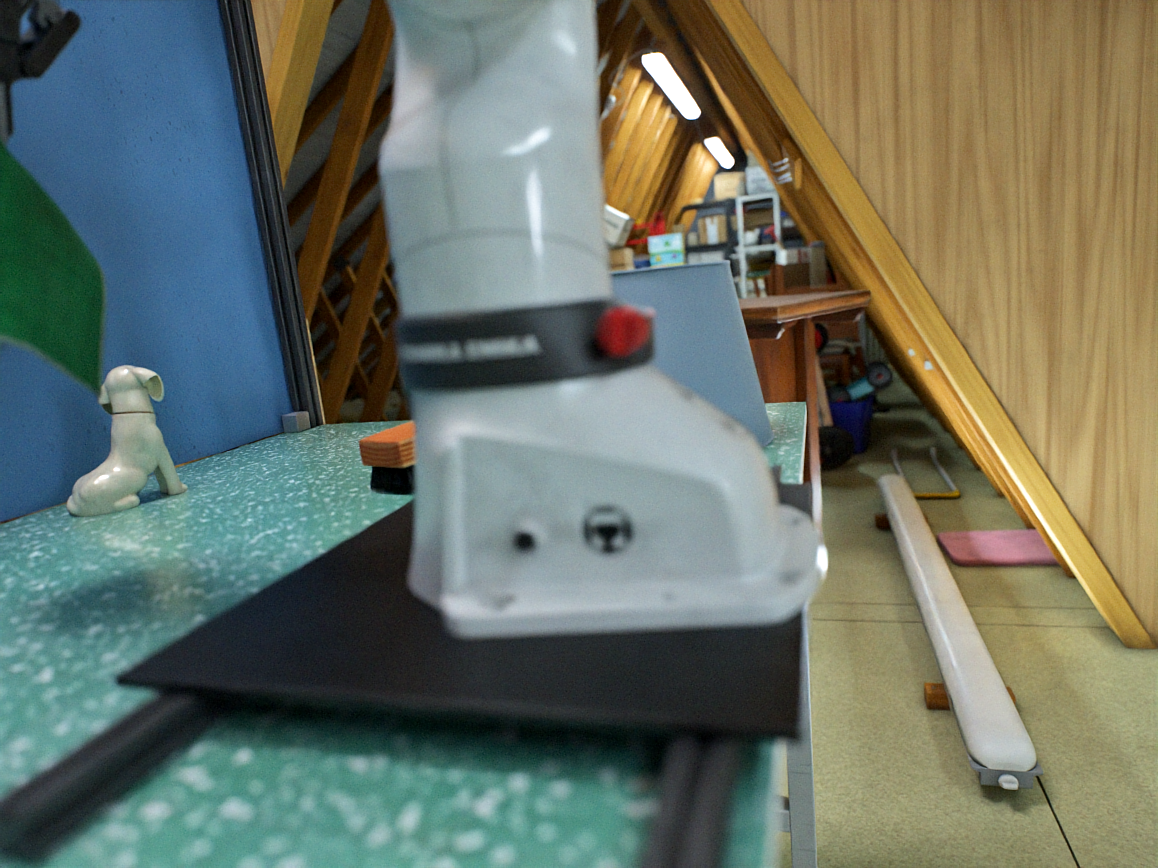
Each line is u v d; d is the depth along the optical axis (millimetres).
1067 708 1577
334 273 4844
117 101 899
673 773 239
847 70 1678
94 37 872
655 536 343
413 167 339
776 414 902
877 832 1291
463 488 349
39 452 788
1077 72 1566
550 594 349
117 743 289
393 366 3506
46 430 796
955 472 3306
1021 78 1595
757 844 233
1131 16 1522
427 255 346
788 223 8235
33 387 785
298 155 3598
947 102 1640
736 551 339
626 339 336
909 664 1806
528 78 370
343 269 4795
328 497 719
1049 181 1622
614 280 704
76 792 270
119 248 892
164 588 515
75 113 841
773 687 271
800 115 1716
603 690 280
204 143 1023
